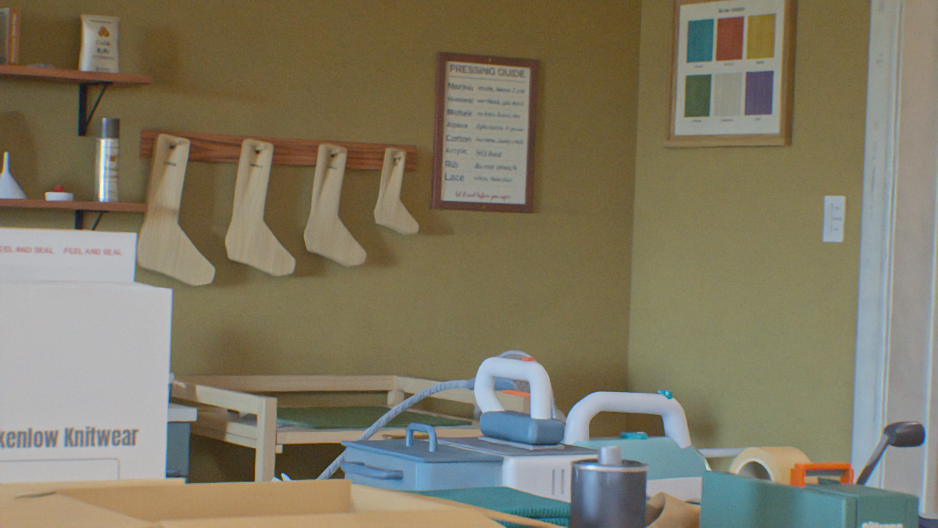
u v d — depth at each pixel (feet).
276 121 19.446
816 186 19.189
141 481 7.375
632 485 7.365
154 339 7.433
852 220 18.792
